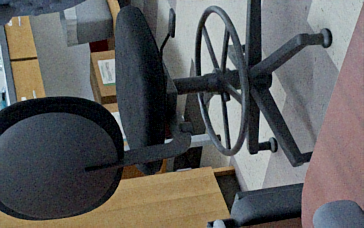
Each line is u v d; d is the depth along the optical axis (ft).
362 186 1.397
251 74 7.260
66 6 0.566
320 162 1.563
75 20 12.212
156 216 8.904
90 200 6.458
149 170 6.906
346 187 1.462
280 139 6.999
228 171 9.684
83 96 12.994
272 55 6.849
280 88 7.795
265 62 6.982
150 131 6.529
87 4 12.581
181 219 8.907
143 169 6.941
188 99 11.555
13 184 6.128
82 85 13.199
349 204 1.344
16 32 11.224
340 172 1.478
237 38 6.653
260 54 7.369
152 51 6.370
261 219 2.016
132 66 6.645
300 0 7.037
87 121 5.909
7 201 6.250
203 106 7.969
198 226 8.856
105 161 6.194
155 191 9.186
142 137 6.665
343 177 1.468
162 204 9.046
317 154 1.572
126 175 10.647
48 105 5.768
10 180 6.092
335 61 6.491
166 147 6.454
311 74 7.003
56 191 6.281
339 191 1.494
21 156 5.948
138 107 6.626
